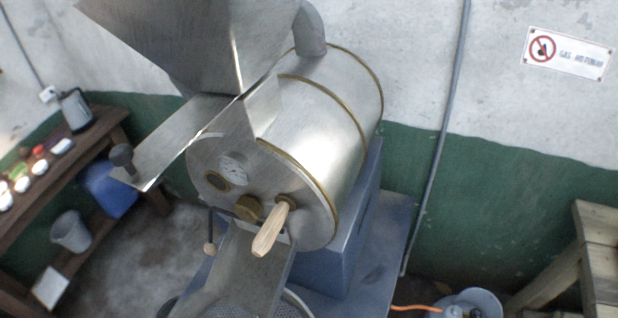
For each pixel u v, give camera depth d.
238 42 0.254
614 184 0.600
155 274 1.585
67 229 1.456
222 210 0.555
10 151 1.183
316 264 0.603
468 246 1.095
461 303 0.974
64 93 1.189
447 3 0.557
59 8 1.118
